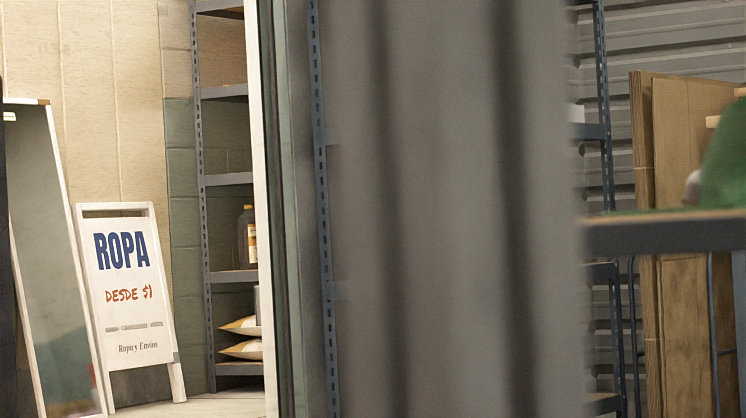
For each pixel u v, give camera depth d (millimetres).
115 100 6834
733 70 5711
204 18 7348
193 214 7207
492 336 368
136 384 6834
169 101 7113
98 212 6702
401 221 373
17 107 6330
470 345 364
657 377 4729
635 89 4752
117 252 6681
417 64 367
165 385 6986
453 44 366
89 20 6722
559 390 378
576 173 384
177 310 7079
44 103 6450
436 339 365
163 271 6882
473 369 364
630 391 5915
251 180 7071
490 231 369
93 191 6684
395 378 382
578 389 381
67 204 6429
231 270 7359
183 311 7112
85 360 6324
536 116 378
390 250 383
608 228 1181
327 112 4641
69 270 6363
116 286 6636
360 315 387
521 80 377
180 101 7175
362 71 383
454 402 362
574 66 6009
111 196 6772
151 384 6912
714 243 1142
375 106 383
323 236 4519
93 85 6720
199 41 7309
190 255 7173
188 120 7213
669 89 4825
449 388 362
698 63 5774
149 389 6899
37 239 6258
